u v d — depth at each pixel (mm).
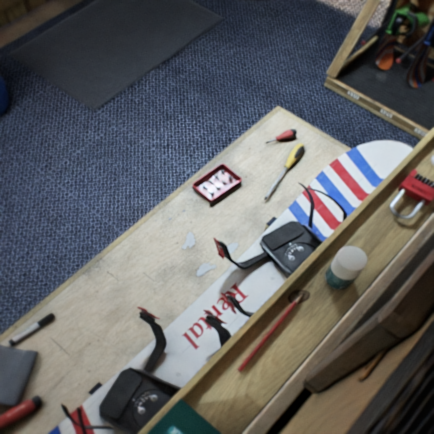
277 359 816
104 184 2654
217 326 1240
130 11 3316
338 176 1572
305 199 1525
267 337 825
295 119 1779
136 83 3009
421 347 248
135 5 3347
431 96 2962
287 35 3249
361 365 396
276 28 3285
